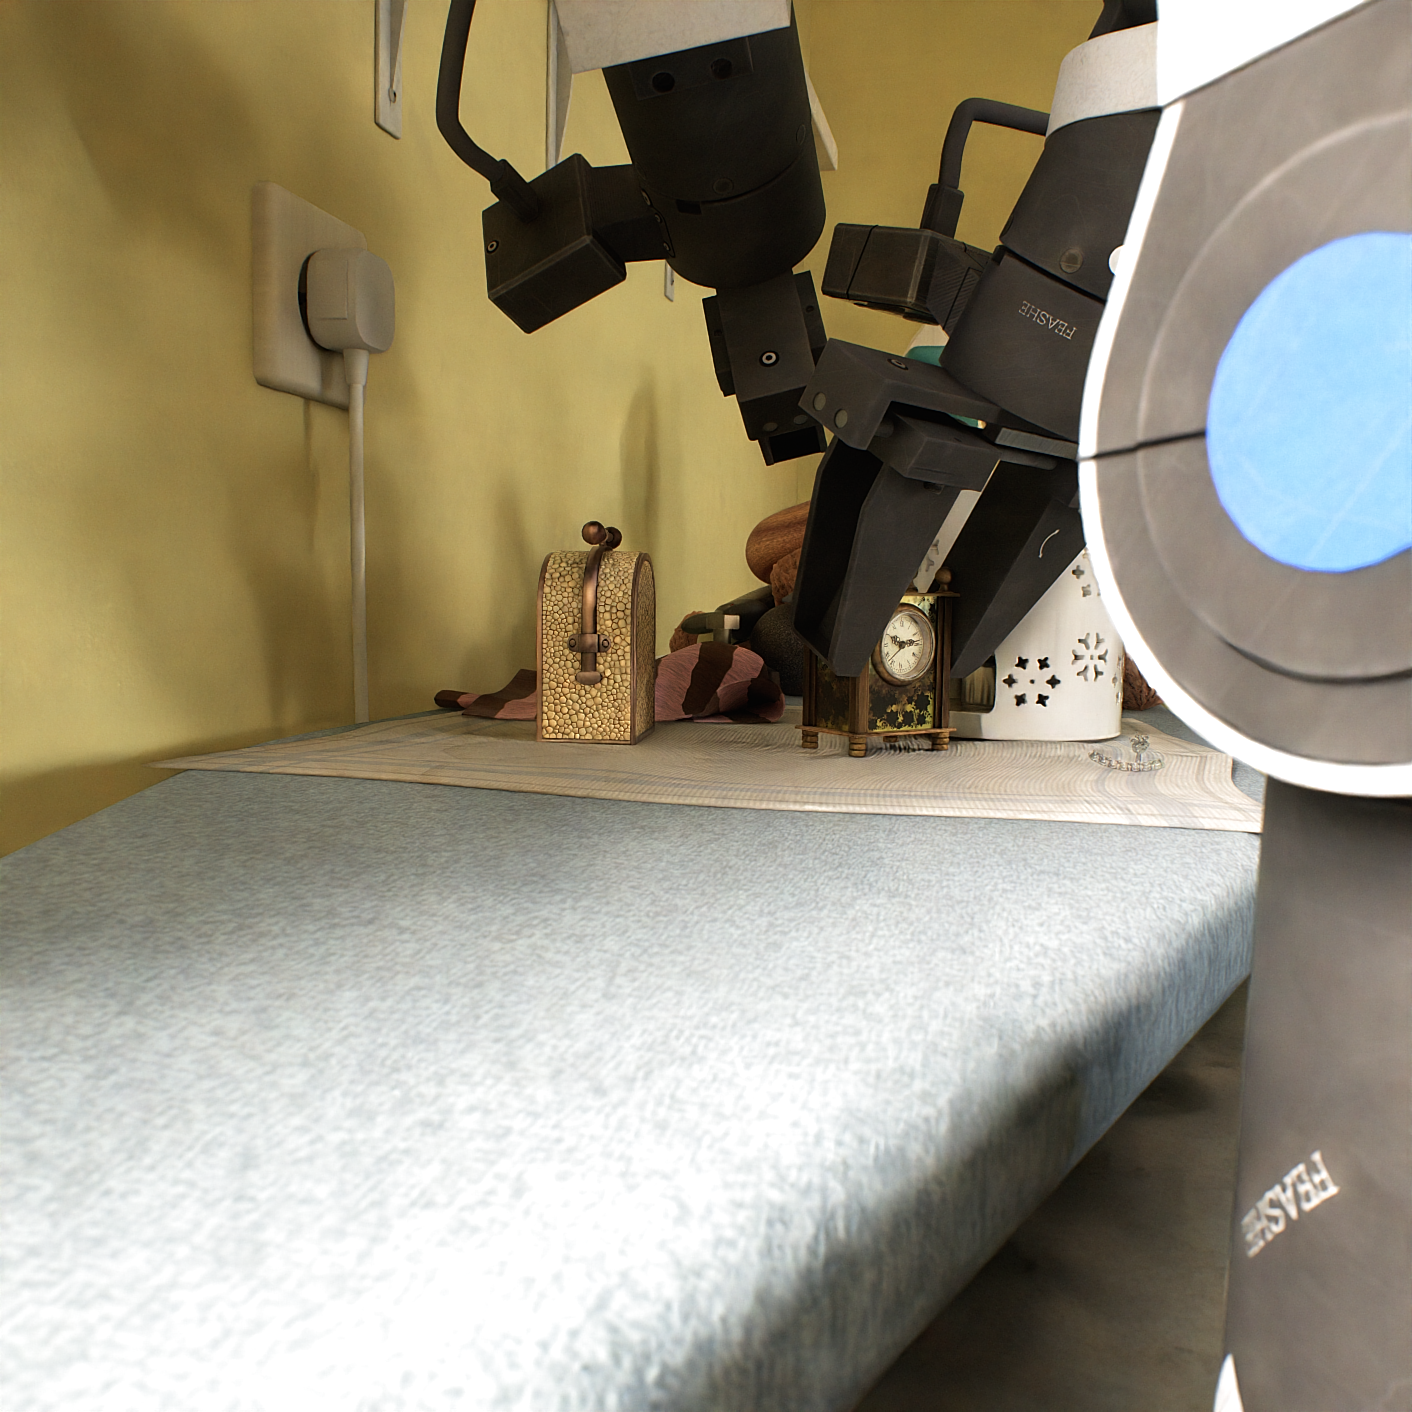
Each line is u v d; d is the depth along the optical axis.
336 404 0.563
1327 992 0.120
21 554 0.394
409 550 0.644
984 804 0.326
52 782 0.410
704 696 0.562
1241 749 0.113
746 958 0.185
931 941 0.196
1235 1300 0.136
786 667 0.669
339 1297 0.094
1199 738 0.516
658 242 0.424
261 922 0.198
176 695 0.469
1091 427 0.129
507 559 0.768
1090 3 1.622
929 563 0.483
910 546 0.386
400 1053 0.143
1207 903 0.240
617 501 0.973
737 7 0.321
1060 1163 0.167
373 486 0.606
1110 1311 0.196
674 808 0.315
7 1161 0.114
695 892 0.225
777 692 0.540
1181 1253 0.215
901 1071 0.143
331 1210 0.107
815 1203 0.116
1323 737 0.106
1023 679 0.462
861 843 0.275
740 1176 0.116
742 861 0.253
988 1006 0.166
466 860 0.248
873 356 0.354
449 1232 0.104
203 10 0.469
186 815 0.290
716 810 0.313
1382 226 0.099
